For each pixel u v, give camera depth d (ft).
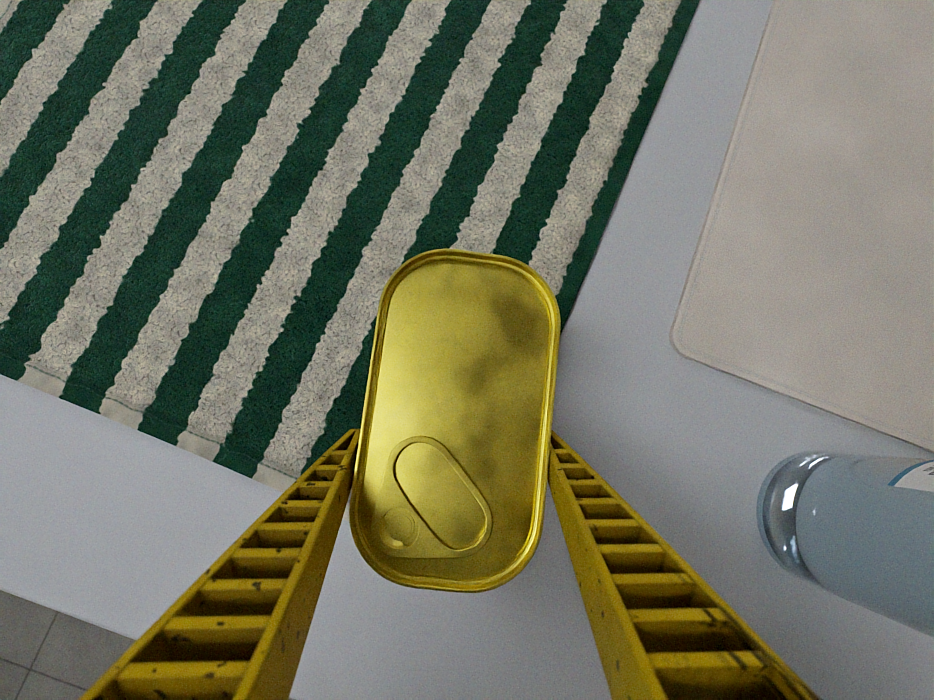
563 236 0.788
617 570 0.337
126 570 0.687
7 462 0.696
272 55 0.798
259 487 0.715
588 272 0.797
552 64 0.831
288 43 0.803
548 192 0.797
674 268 0.809
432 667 0.696
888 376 0.794
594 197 0.801
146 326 0.723
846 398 0.784
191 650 0.272
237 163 0.768
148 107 0.771
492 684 0.698
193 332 0.726
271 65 0.795
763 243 0.813
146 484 0.705
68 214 0.739
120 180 0.752
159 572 0.689
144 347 0.719
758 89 0.854
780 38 0.872
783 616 0.740
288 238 0.756
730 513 0.757
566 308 0.772
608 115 0.824
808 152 0.843
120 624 0.677
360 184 0.778
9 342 0.707
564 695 0.703
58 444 0.704
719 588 0.739
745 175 0.828
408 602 0.706
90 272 0.729
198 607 0.295
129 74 0.777
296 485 0.411
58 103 0.762
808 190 0.832
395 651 0.696
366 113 0.796
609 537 0.364
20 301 0.716
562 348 0.776
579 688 0.706
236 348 0.727
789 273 0.808
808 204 0.829
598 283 0.796
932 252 0.832
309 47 0.805
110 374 0.710
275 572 0.329
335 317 0.744
